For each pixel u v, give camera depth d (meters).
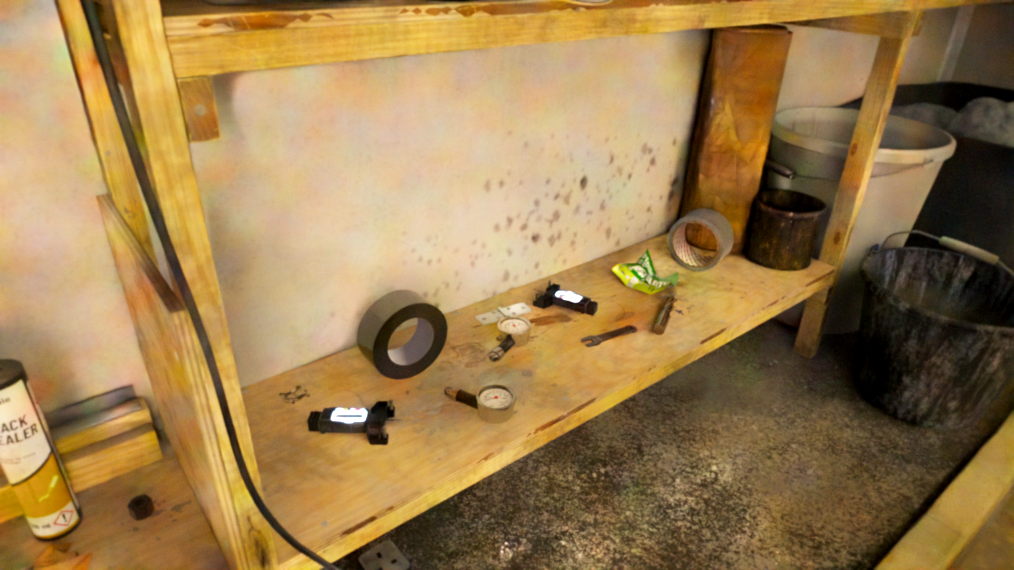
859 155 1.237
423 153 0.976
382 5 0.525
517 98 1.049
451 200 1.045
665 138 1.335
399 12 0.524
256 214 0.849
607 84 1.167
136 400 0.829
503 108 1.039
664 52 1.230
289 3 0.521
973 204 1.492
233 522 0.619
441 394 0.932
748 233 1.359
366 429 0.840
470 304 1.163
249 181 0.827
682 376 1.373
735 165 1.289
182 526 0.738
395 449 0.831
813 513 1.050
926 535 0.973
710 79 1.270
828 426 1.242
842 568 0.958
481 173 1.062
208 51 0.447
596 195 1.266
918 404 1.219
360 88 0.873
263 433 0.850
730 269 1.314
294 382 0.947
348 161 0.903
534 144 1.112
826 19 1.195
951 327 1.097
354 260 0.973
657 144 1.326
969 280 1.331
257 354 0.930
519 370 0.989
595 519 1.028
